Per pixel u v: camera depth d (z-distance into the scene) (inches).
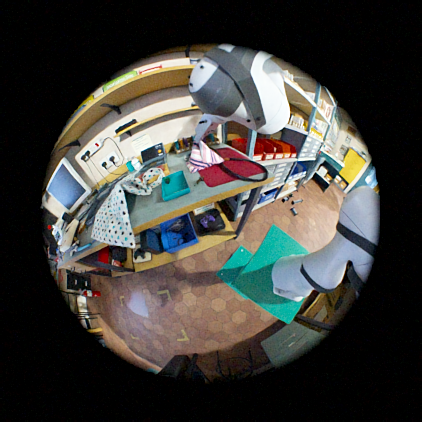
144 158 18.35
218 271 35.33
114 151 14.71
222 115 3.44
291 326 11.41
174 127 18.98
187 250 35.47
